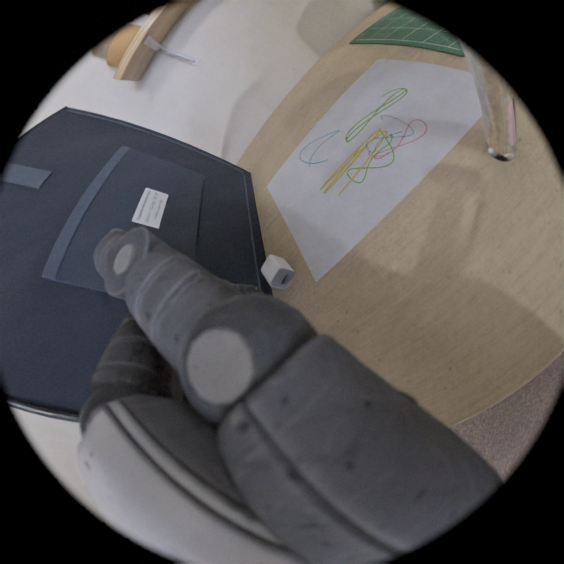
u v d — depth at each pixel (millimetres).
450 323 104
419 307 123
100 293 121
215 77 305
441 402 94
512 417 355
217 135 427
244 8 169
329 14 200
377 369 137
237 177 345
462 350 93
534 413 273
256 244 281
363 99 187
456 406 85
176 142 278
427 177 127
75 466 168
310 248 218
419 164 133
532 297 61
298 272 226
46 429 169
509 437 324
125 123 216
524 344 61
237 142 459
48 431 170
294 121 306
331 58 261
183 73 271
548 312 50
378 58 169
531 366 53
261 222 311
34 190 90
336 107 225
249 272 244
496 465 304
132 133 218
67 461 161
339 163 206
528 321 61
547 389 261
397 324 133
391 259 146
